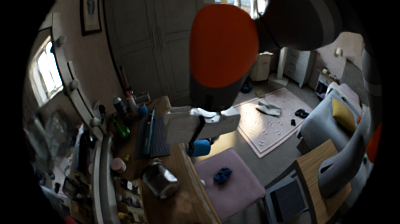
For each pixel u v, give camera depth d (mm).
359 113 586
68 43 255
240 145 1322
